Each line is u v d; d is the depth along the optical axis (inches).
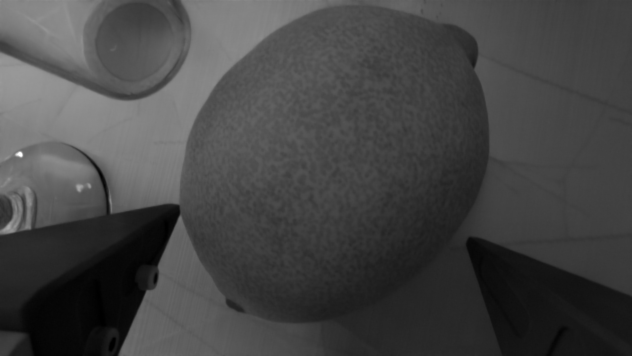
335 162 2.91
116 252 2.83
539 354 2.90
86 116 6.41
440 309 5.29
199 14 6.32
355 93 2.94
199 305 5.77
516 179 5.34
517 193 5.32
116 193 6.17
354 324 5.43
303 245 3.01
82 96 6.46
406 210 3.04
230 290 3.65
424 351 5.26
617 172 5.17
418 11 5.81
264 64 3.35
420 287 5.36
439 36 3.48
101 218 3.43
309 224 2.96
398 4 5.87
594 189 5.18
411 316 5.33
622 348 2.21
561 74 5.41
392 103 2.96
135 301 3.28
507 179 5.36
